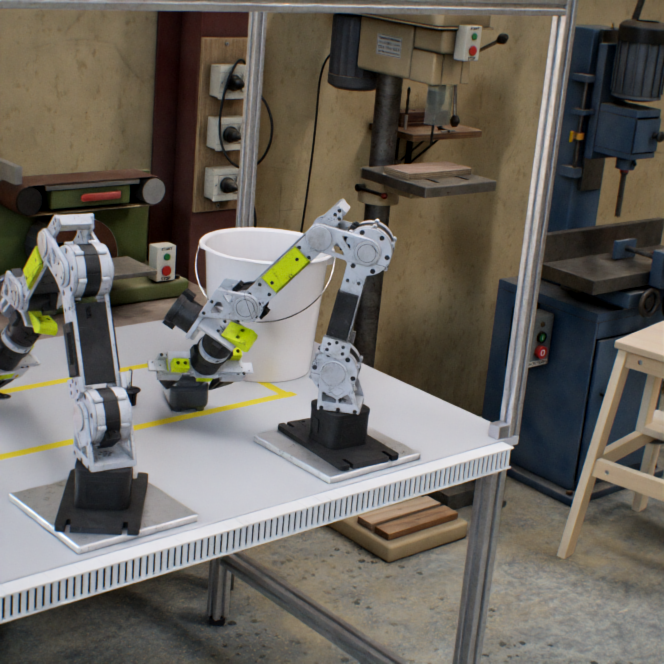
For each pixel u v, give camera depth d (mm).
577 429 4278
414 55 3586
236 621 3456
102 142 3611
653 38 4039
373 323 3966
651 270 4175
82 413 2062
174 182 3778
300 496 2250
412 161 4338
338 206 2281
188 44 3634
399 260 4469
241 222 3127
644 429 4057
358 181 4248
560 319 4269
